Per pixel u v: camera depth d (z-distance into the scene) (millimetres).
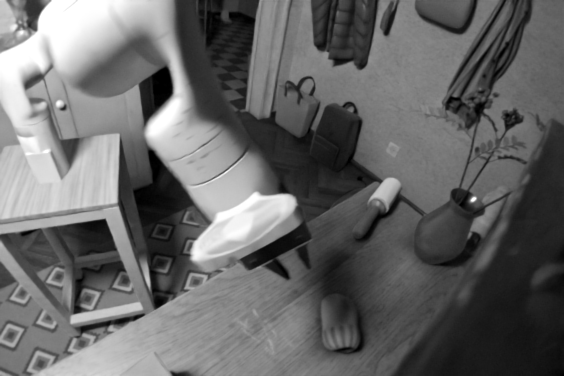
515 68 1238
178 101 188
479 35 1158
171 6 156
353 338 411
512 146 412
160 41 163
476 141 1518
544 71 1142
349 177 2133
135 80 190
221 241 215
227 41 4117
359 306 491
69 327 950
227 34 4405
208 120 202
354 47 1734
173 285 1284
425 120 1710
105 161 762
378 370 411
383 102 1888
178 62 171
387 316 483
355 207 680
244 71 3317
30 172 679
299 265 535
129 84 191
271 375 386
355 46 1719
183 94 184
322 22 1818
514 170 1405
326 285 512
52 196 639
